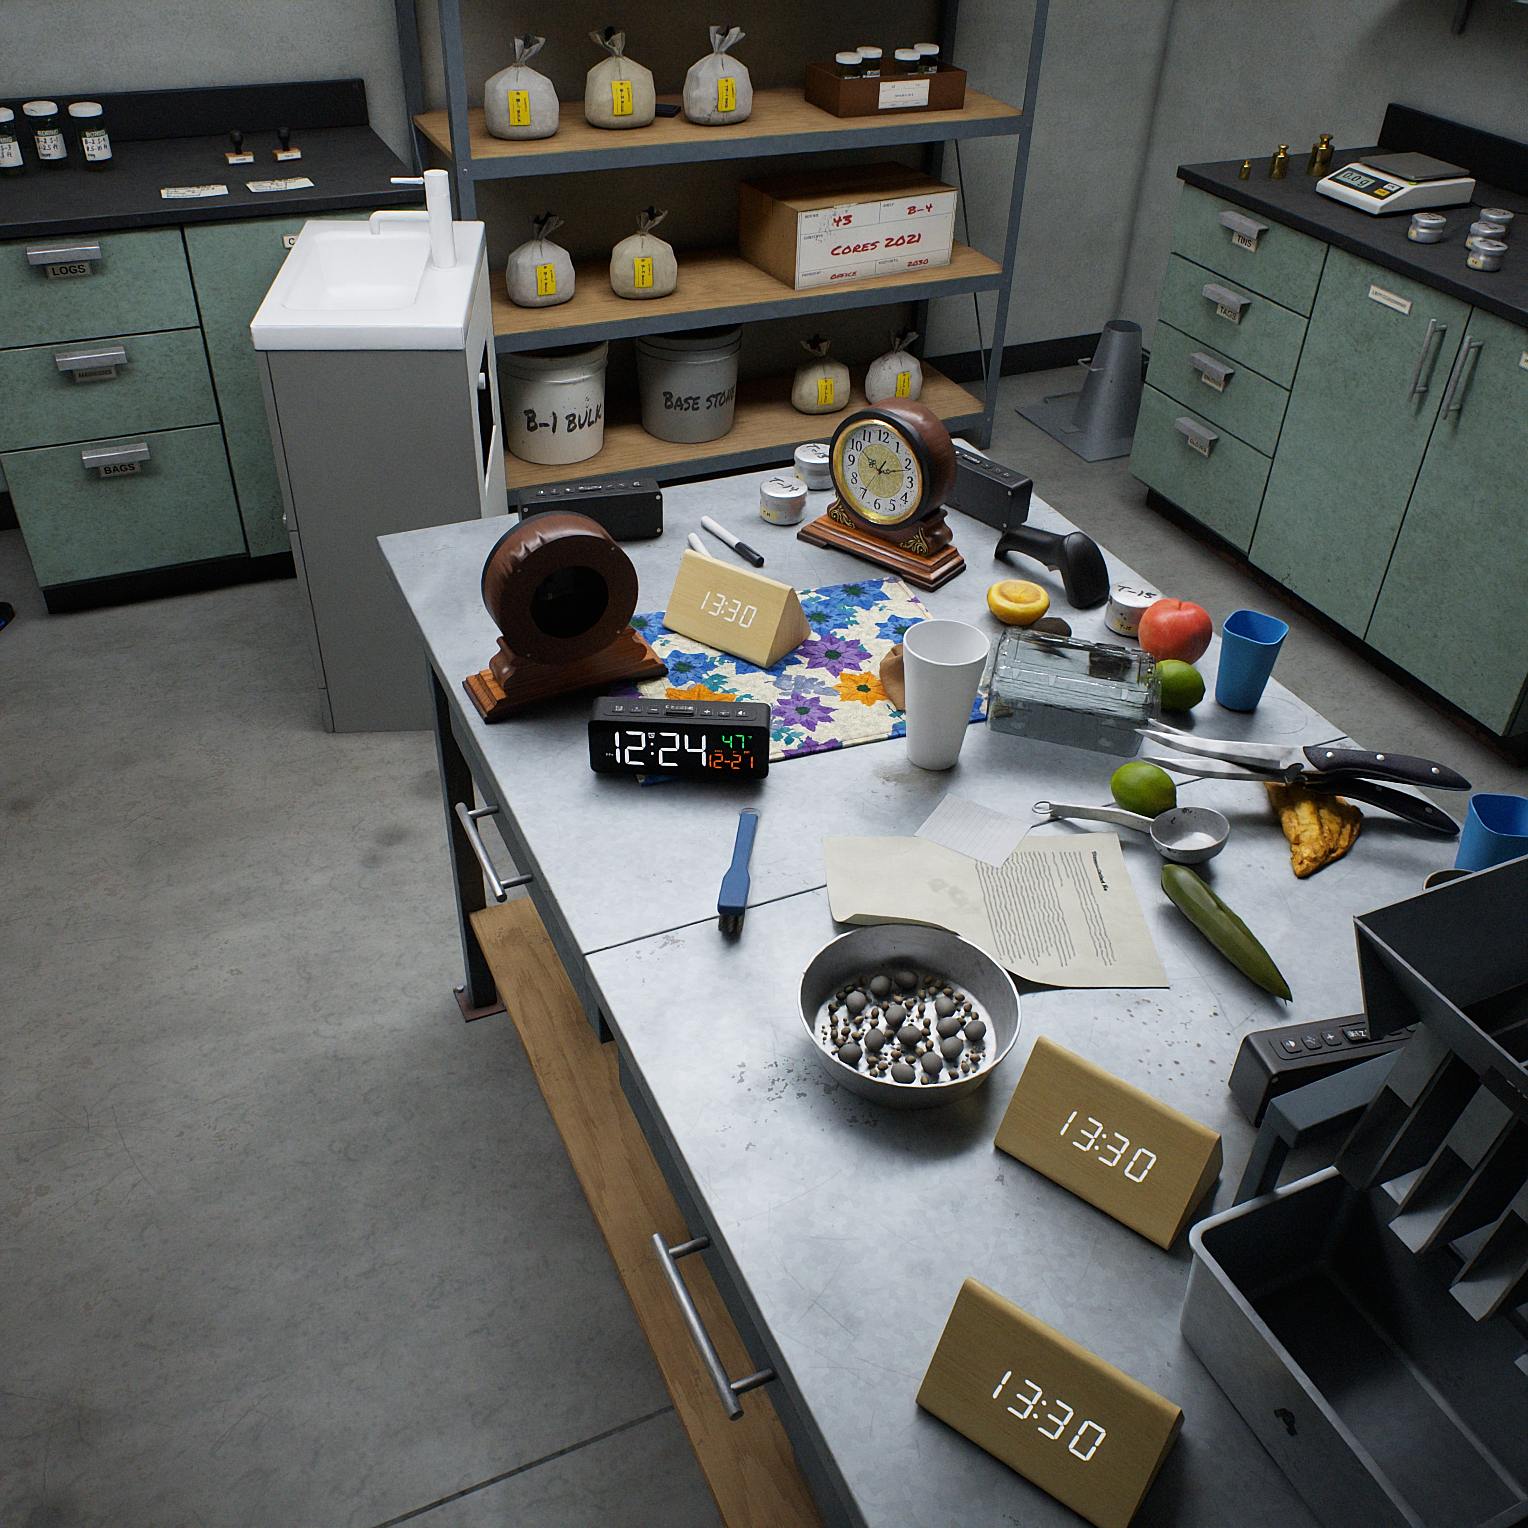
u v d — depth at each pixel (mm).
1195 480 3638
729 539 1916
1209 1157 1054
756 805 1483
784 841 1439
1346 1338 1019
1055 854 1436
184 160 3163
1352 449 3147
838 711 1616
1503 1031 909
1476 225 2943
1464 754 3085
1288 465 3333
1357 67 3664
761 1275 1046
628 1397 1869
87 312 2934
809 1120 1160
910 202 3790
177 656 3217
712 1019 1244
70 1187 2096
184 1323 1931
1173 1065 1220
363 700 2967
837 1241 1071
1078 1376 909
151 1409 1835
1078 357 4781
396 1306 1962
